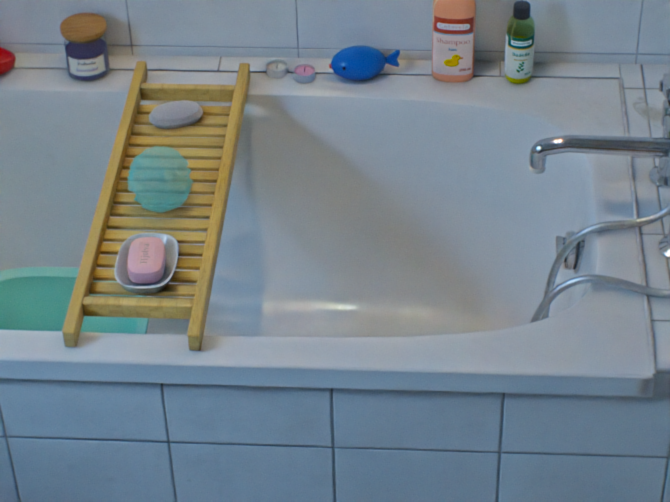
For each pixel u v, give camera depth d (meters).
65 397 2.511
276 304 3.133
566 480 2.559
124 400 2.507
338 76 2.985
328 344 2.456
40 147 3.034
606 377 2.397
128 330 3.040
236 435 2.540
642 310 2.497
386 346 2.450
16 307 3.065
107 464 2.600
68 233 3.125
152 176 2.606
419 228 3.061
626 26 2.948
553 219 2.920
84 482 2.630
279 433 2.531
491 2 2.934
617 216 2.668
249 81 2.979
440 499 2.604
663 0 2.910
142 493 2.638
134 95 2.891
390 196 3.035
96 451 2.582
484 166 2.965
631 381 2.398
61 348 2.461
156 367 2.439
